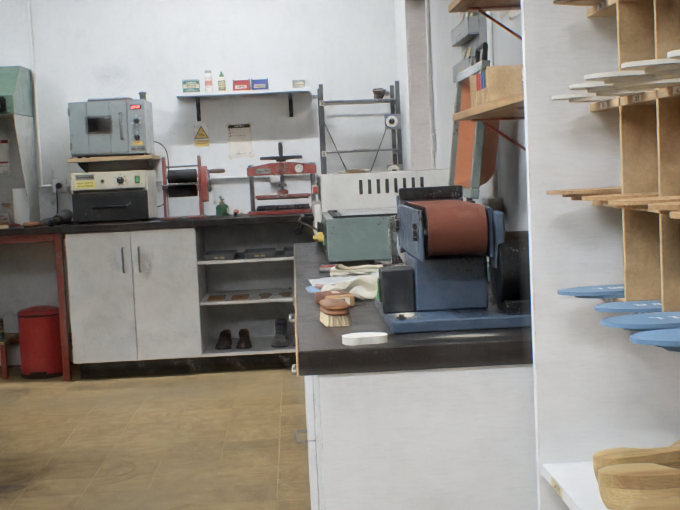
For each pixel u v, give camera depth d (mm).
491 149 3460
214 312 7442
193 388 6416
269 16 7364
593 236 1782
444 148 5314
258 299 6861
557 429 1802
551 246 1781
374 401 1887
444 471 1900
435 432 1895
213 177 7407
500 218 2012
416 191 2351
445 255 2149
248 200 7446
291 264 7440
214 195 7434
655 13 1430
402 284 2106
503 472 1904
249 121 7408
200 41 7358
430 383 1888
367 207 4026
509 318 2007
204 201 7010
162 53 7354
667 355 1801
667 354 1801
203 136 7400
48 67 7331
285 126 7420
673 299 1456
